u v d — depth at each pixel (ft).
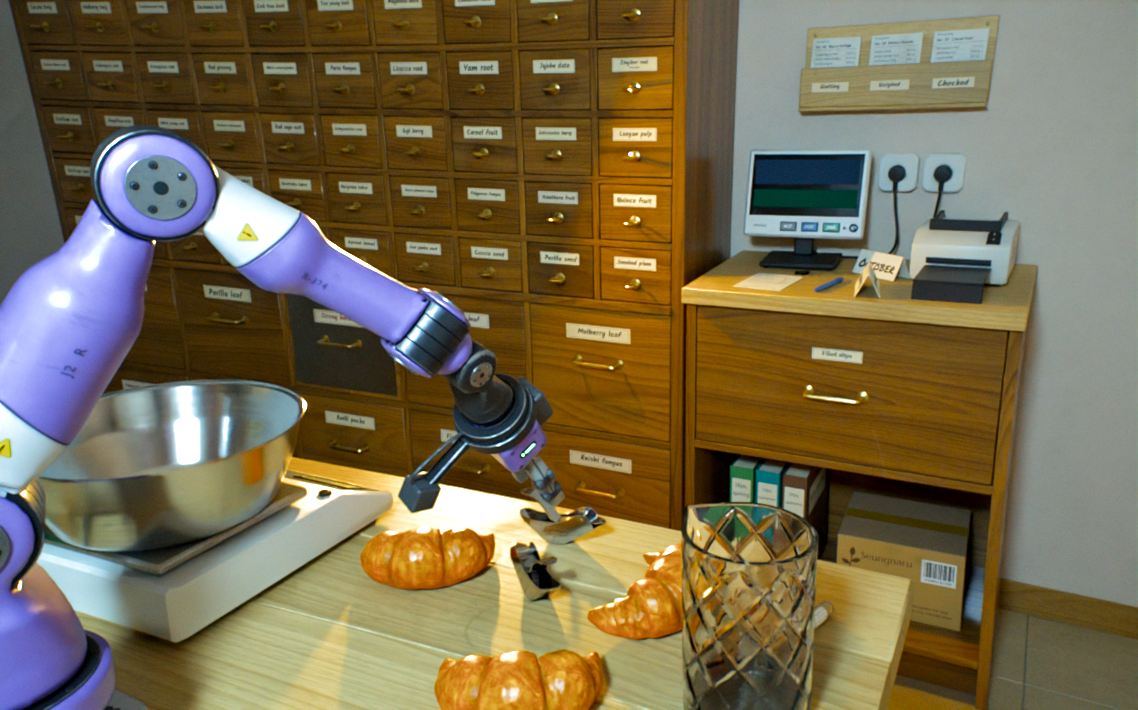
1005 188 7.150
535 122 7.332
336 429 9.121
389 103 7.857
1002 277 6.511
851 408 6.613
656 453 7.670
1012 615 7.924
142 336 9.895
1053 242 7.117
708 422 7.114
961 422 6.327
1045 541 7.729
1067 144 6.919
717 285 6.862
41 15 9.214
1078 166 6.927
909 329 6.302
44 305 1.862
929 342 6.271
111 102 9.159
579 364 7.607
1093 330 7.169
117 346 1.946
